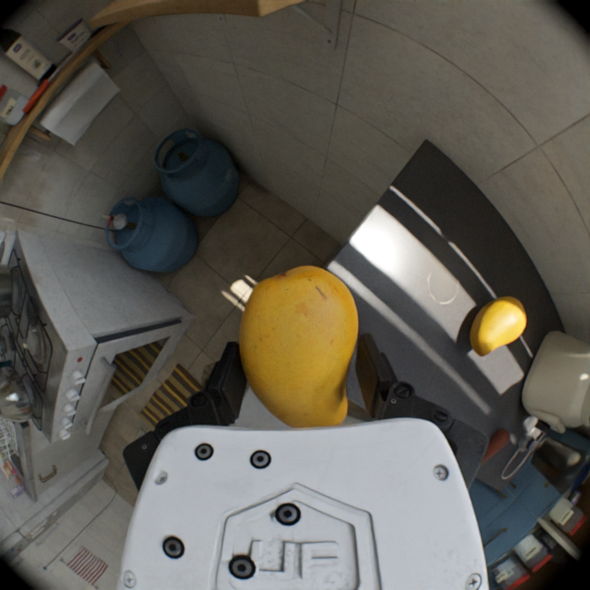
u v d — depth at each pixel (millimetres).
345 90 282
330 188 678
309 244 1128
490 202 257
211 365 1144
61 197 509
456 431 63
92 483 942
